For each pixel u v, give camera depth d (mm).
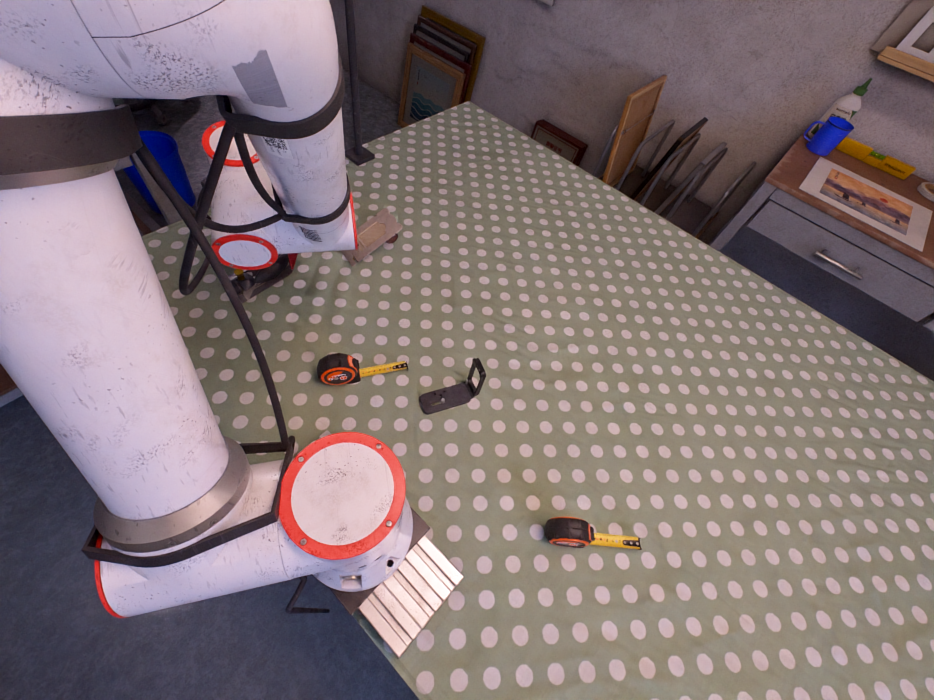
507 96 2265
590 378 801
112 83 184
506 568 597
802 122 1520
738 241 1899
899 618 632
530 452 700
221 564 351
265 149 305
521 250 976
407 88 2519
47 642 1095
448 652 534
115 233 229
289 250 559
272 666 1130
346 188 445
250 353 732
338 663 1152
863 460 781
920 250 1138
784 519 695
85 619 1131
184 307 766
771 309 980
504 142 1228
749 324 942
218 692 1087
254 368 717
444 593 535
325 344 763
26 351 222
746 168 1717
